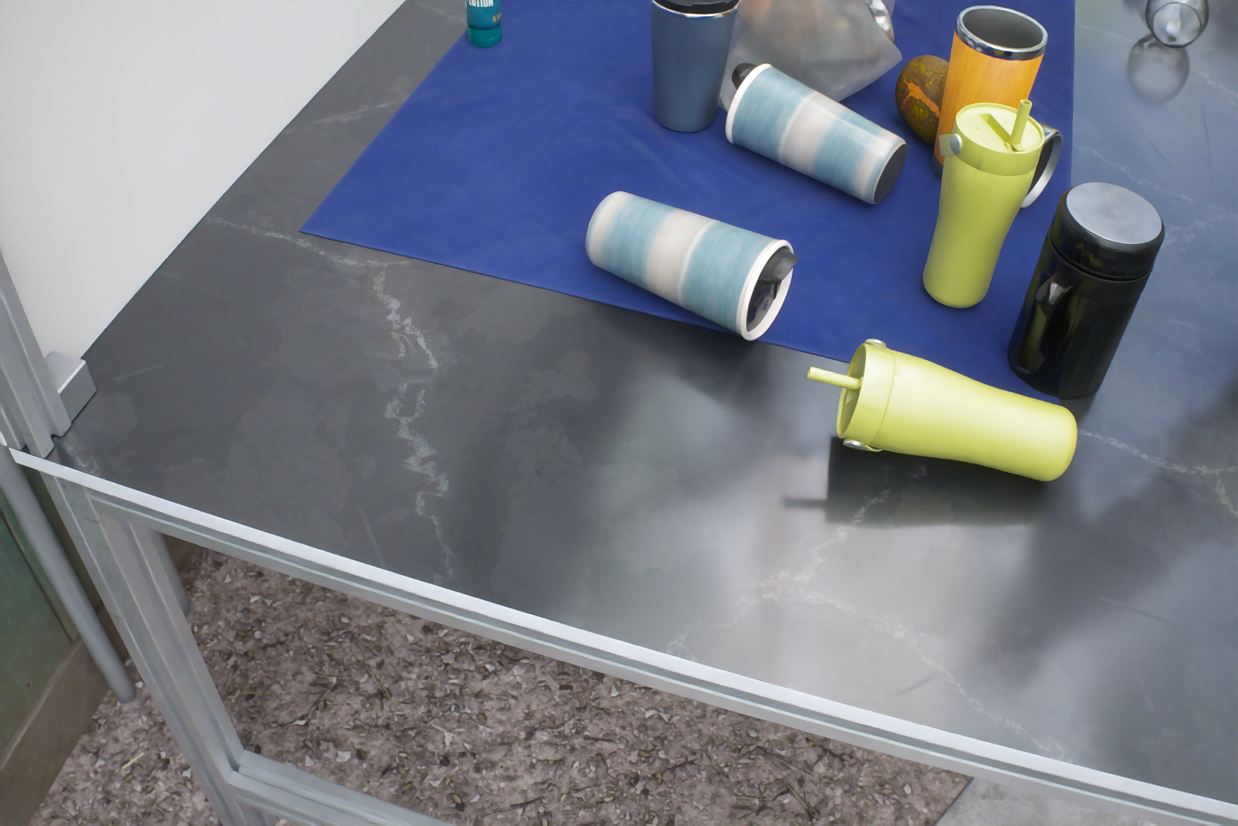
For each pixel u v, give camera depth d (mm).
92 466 896
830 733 827
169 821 1517
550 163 1177
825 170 1125
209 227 1099
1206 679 790
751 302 979
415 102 1249
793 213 1134
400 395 957
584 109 1246
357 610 1762
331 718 1637
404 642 1727
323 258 1071
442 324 1015
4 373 828
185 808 1531
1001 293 1065
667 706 1668
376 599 895
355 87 1270
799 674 792
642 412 952
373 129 1214
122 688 1607
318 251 1078
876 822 1551
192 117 1046
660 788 1582
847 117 1115
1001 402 877
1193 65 1386
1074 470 922
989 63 1056
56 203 893
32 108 834
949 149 941
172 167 1037
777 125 1130
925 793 1581
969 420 868
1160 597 839
